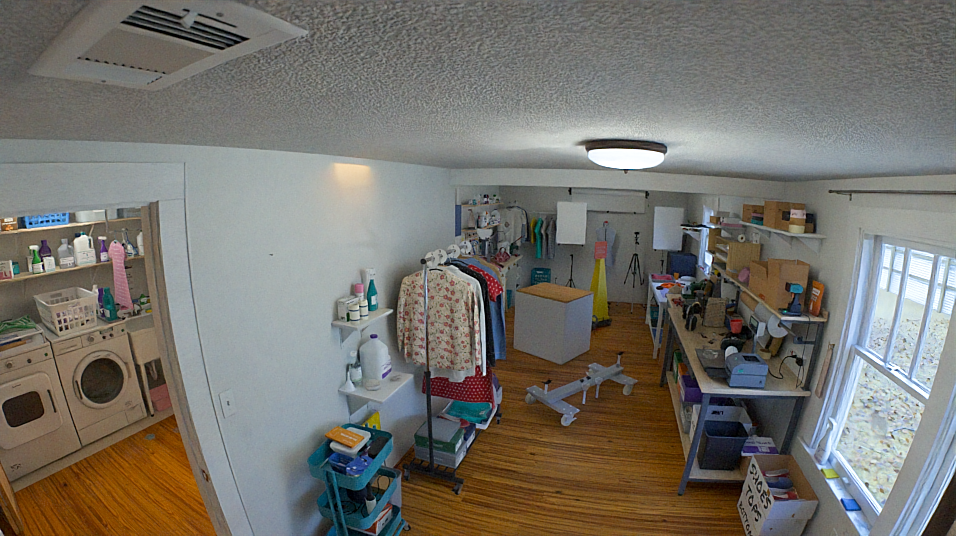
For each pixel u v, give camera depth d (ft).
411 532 6.715
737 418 8.358
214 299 4.299
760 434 8.327
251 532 4.486
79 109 1.671
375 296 7.377
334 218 6.586
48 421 6.107
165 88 1.659
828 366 5.642
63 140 2.390
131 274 10.796
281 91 2.082
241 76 1.695
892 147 2.337
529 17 1.226
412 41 1.466
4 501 3.874
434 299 7.929
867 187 4.853
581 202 23.585
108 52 1.042
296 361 5.785
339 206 6.692
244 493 4.541
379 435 6.439
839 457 4.967
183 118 2.430
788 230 7.051
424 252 10.036
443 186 10.880
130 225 10.679
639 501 7.402
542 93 2.334
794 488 5.768
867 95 1.373
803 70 1.297
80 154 2.570
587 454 9.345
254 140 3.973
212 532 5.797
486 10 1.181
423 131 4.018
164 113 2.185
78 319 7.377
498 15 1.220
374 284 7.410
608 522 6.882
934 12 0.600
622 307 22.673
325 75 1.860
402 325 8.257
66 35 0.816
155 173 3.352
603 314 19.316
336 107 2.664
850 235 5.334
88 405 7.263
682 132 3.311
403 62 1.738
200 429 3.928
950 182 2.973
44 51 0.878
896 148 2.338
